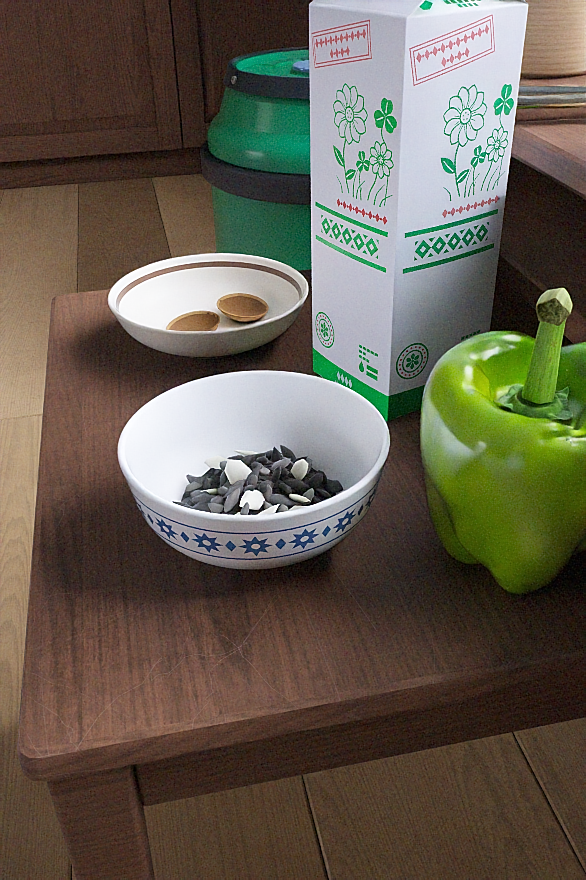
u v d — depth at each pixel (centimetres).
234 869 63.8
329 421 38.2
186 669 30.3
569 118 44.0
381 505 38.3
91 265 170.7
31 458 111.8
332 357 46.5
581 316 39.4
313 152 42.0
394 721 32.2
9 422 119.7
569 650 30.7
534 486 28.0
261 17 204.2
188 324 52.8
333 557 35.3
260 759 31.7
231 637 31.6
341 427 37.7
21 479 107.7
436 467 30.9
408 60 34.6
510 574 31.3
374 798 68.6
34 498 104.2
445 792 68.9
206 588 33.9
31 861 64.7
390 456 41.6
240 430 39.5
